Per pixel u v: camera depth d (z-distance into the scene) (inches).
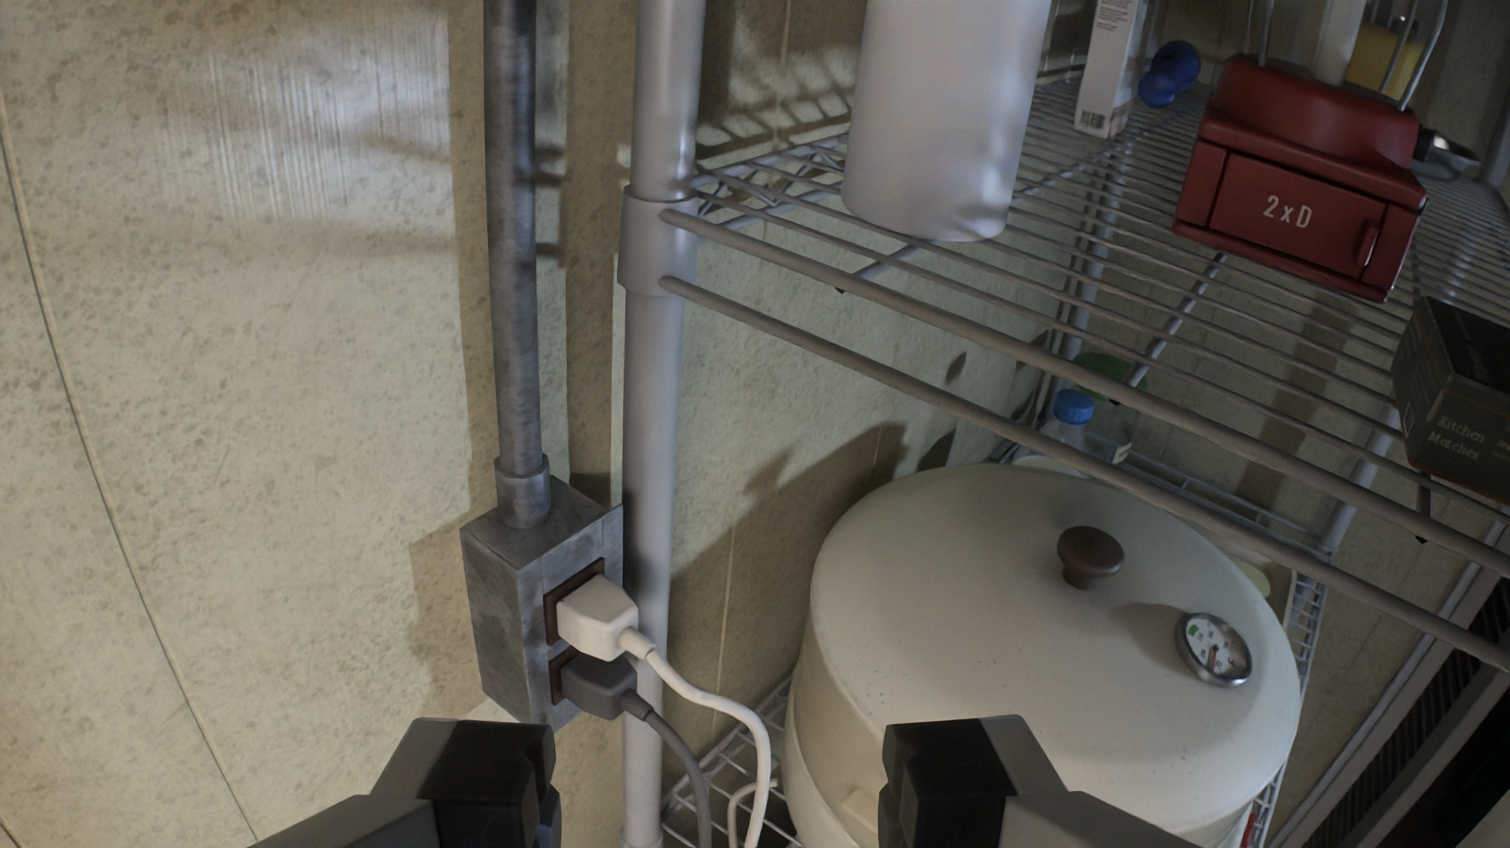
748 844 16.59
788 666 29.93
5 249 7.10
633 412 15.25
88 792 9.85
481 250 12.50
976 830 3.06
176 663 10.58
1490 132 28.45
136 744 10.35
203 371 9.57
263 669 11.90
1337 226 13.29
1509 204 28.96
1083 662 18.60
